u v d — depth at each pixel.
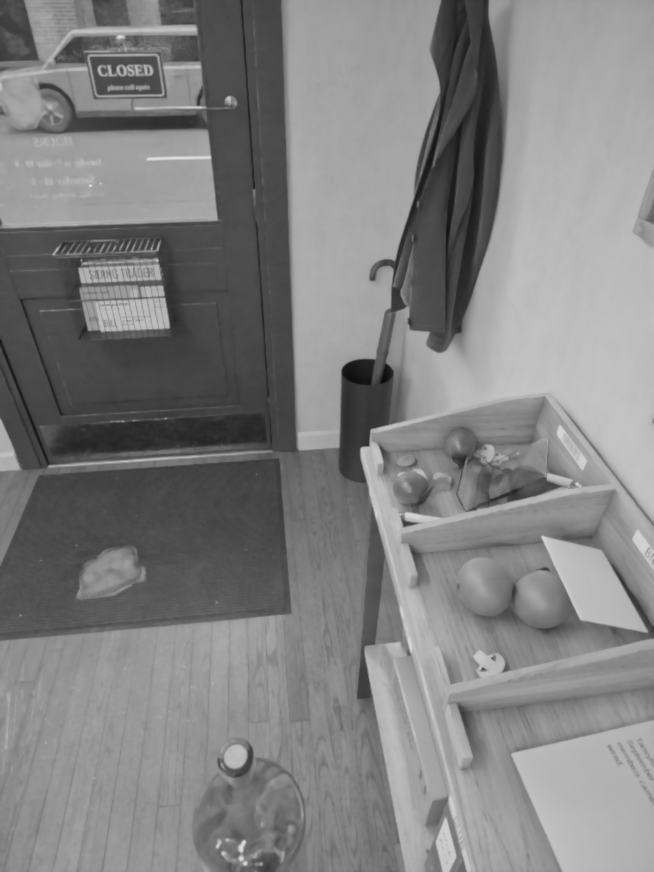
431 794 1.052
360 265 2.022
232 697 1.615
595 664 0.646
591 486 0.845
